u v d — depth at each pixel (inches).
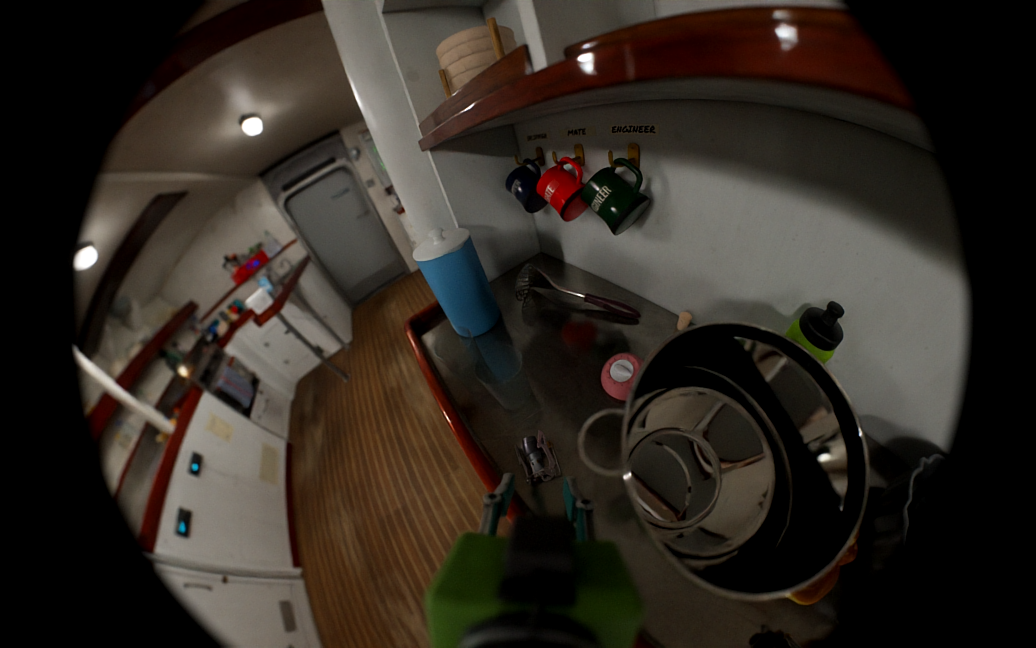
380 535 32.56
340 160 70.98
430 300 92.61
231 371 41.39
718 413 8.90
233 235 53.07
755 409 7.03
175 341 34.21
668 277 16.24
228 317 52.02
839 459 2.72
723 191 9.45
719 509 6.89
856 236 4.30
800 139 4.66
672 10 4.63
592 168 15.92
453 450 46.33
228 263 55.21
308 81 24.04
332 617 16.53
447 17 9.96
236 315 57.85
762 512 4.49
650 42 2.60
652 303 18.94
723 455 8.72
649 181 12.98
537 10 3.70
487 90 7.29
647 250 16.54
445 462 44.44
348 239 92.37
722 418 8.77
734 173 8.36
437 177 18.15
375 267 107.25
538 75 5.09
